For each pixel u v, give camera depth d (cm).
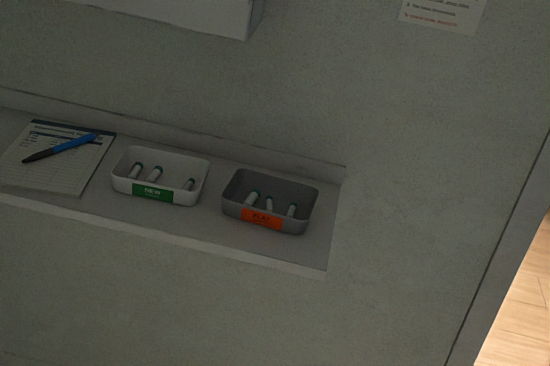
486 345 210.0
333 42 91.0
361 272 110.6
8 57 102.5
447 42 88.0
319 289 114.4
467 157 96.0
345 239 107.8
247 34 81.5
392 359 119.4
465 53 88.3
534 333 218.8
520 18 84.8
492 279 105.1
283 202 94.8
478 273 106.1
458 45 88.0
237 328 123.1
